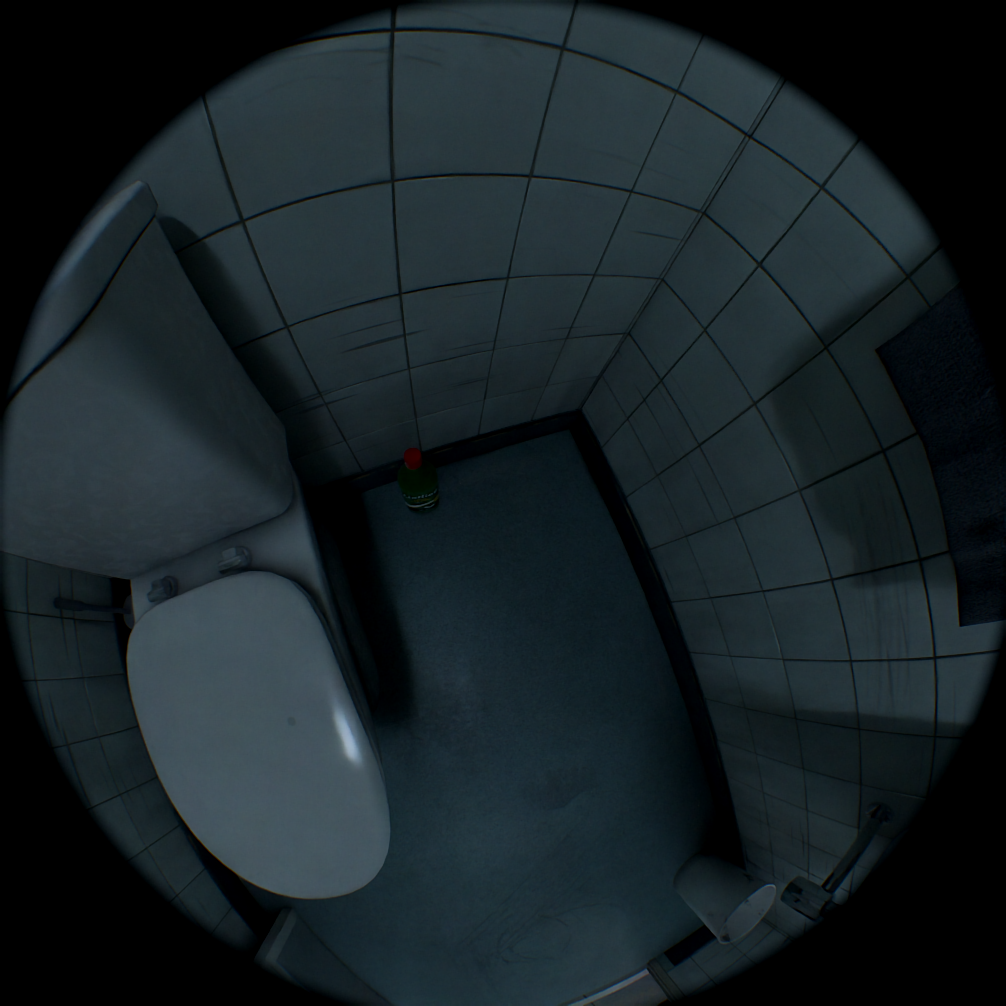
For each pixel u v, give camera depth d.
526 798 0.660
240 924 0.262
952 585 0.155
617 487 0.851
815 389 0.306
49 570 0.293
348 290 0.313
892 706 0.229
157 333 0.125
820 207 0.174
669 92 0.143
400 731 0.670
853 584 0.311
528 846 0.612
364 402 0.526
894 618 0.243
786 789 0.436
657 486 0.712
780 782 0.456
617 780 0.703
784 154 0.164
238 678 0.274
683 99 0.149
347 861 0.229
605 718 0.754
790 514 0.406
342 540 0.780
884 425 0.225
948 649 0.152
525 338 0.536
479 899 0.531
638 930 0.509
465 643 0.761
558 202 0.290
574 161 0.236
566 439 0.972
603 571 0.872
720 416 0.486
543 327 0.522
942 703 0.144
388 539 0.802
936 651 0.171
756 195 0.239
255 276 0.232
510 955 0.449
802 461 0.362
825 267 0.216
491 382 0.629
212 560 0.347
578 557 0.871
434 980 0.365
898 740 0.204
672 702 0.791
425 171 0.211
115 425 0.120
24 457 0.066
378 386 0.504
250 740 0.255
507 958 0.442
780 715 0.470
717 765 0.673
